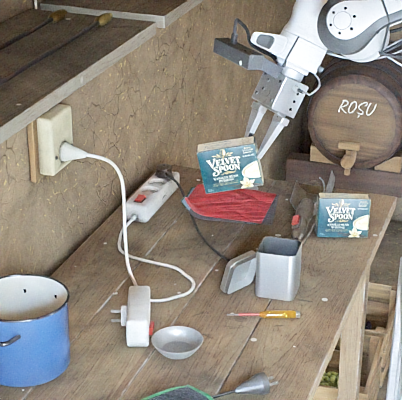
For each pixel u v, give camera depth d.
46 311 1.876
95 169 2.321
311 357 1.881
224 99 3.166
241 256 2.054
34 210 2.064
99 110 2.293
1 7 1.826
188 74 2.817
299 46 1.915
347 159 3.551
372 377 2.922
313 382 1.812
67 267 2.157
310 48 1.918
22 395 1.757
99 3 1.956
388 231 4.200
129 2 1.967
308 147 4.052
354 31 1.799
